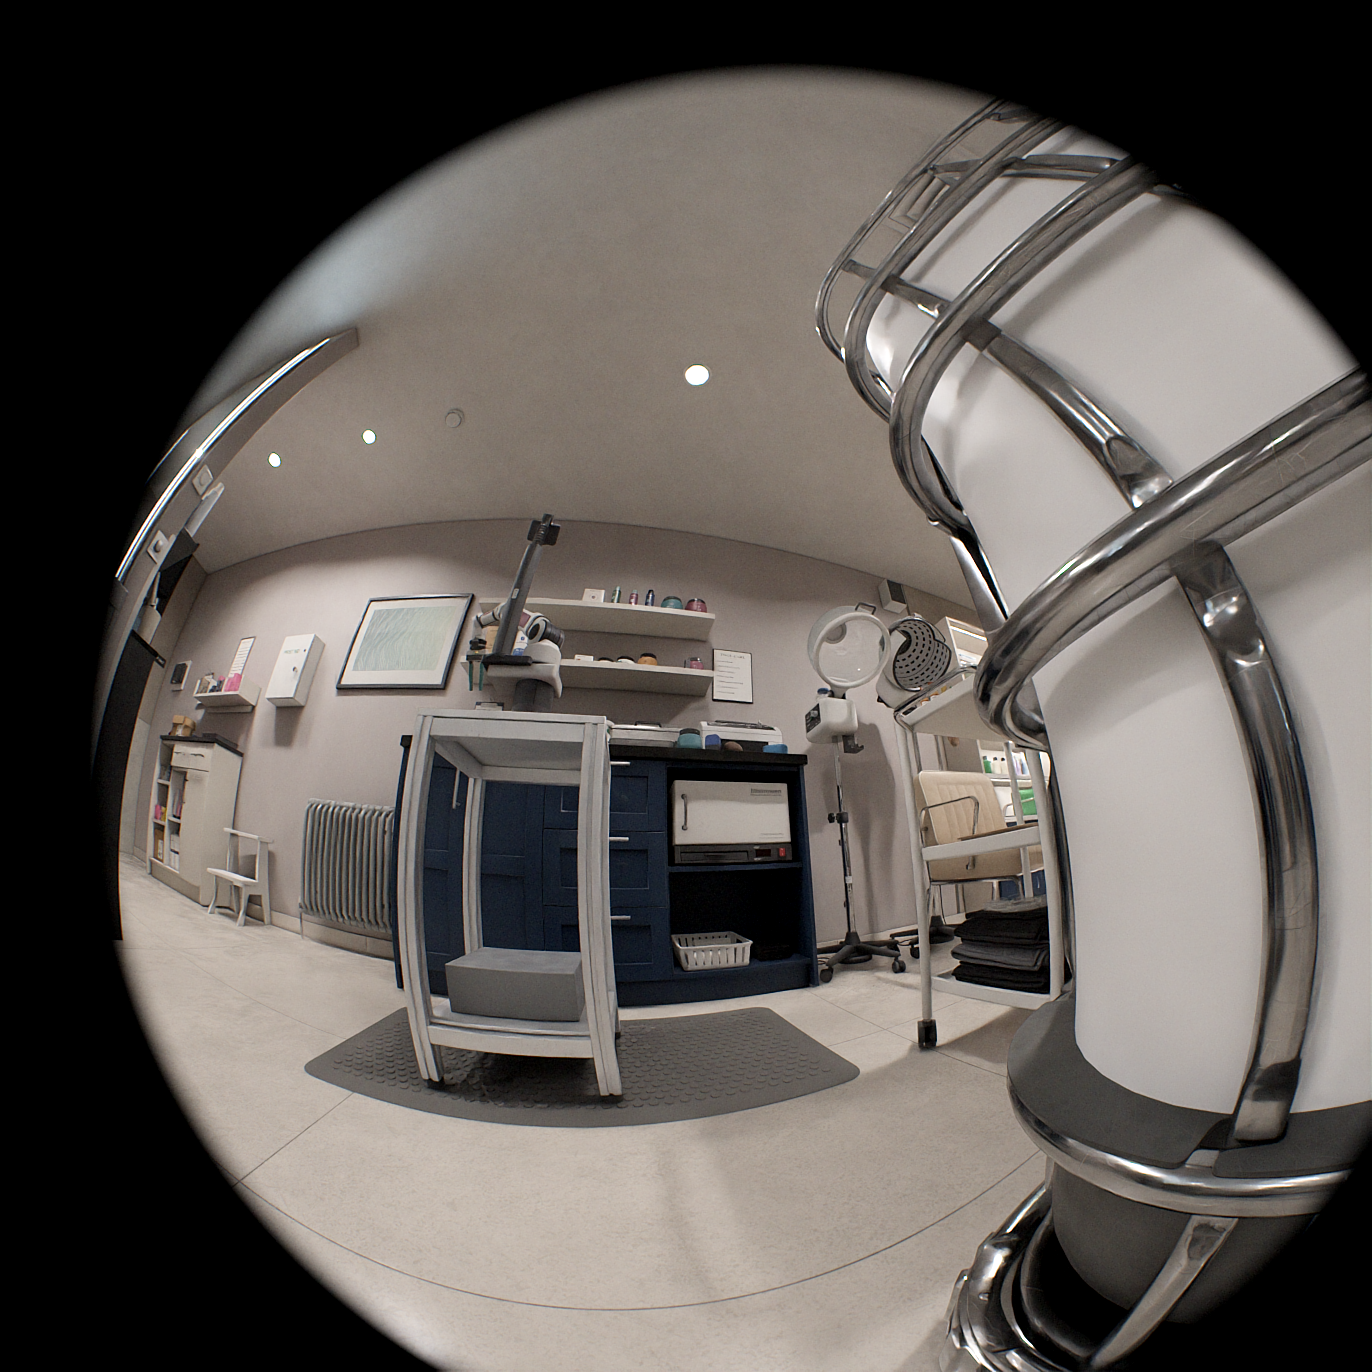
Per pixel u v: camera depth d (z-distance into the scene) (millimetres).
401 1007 650
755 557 2444
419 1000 418
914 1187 291
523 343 825
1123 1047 96
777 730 1733
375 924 999
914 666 2241
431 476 1299
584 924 596
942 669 2101
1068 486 123
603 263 574
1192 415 55
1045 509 141
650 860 1249
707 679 1856
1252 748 57
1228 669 63
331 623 1207
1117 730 122
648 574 2108
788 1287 147
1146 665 105
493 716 621
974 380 158
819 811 2096
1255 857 61
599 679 1738
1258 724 54
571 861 1153
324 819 969
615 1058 539
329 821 980
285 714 984
